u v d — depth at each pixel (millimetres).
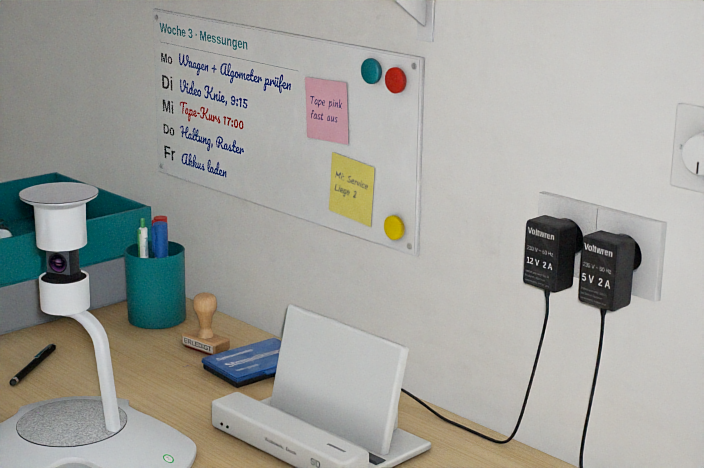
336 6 1552
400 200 1522
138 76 1889
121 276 1829
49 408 1400
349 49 1535
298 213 1665
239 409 1427
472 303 1484
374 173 1546
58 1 2008
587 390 1384
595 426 1386
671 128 1244
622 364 1343
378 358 1383
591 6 1283
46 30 2051
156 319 1737
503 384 1473
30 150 2165
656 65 1242
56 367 1617
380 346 1382
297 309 1469
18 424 1370
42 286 1315
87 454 1318
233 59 1701
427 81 1467
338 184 1596
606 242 1262
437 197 1491
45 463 1305
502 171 1411
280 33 1622
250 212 1756
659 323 1299
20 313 1729
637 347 1325
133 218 1820
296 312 1470
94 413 1385
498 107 1397
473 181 1445
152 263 1712
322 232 1654
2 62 2176
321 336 1442
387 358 1374
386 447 1377
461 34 1415
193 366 1624
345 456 1323
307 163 1633
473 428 1465
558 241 1307
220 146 1759
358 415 1400
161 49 1815
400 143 1503
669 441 1319
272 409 1428
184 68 1784
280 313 1752
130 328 1744
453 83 1438
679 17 1213
